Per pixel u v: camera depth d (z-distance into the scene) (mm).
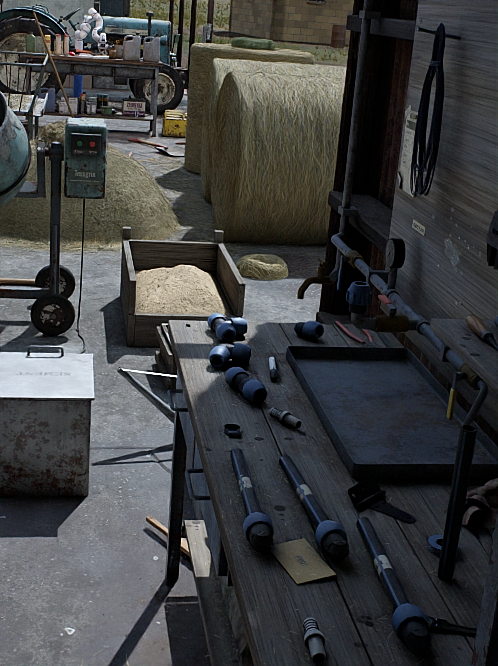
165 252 5515
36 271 5969
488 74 2132
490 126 2116
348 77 3411
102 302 5483
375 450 2011
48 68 11475
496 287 2069
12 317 5123
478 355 1770
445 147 2370
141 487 3481
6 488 3325
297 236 6913
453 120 2324
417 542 1684
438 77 2278
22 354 3586
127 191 6934
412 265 2582
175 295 4961
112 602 2818
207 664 2587
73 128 4733
